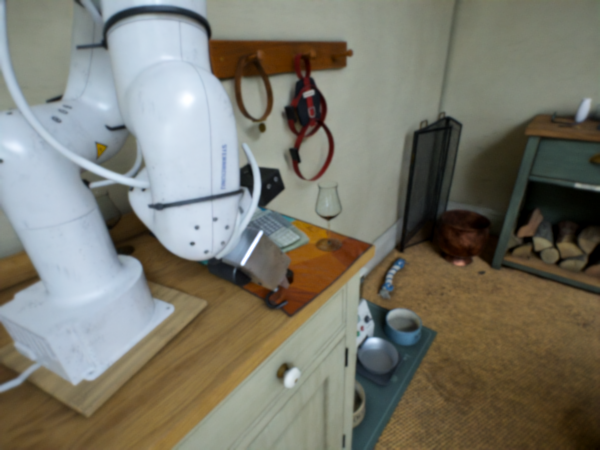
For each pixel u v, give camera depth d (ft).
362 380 4.051
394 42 4.581
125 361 1.258
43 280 1.172
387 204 6.027
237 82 2.501
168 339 1.374
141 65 0.791
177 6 0.754
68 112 1.123
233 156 0.886
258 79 2.852
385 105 4.886
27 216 1.031
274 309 1.537
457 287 5.598
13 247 1.813
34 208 1.025
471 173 6.975
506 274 5.873
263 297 1.612
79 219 1.121
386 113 4.984
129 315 1.294
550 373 4.064
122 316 1.265
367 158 4.892
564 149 4.712
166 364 1.279
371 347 4.442
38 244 1.082
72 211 1.095
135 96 0.761
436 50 5.874
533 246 6.108
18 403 1.152
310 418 2.165
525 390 3.873
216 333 1.415
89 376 1.185
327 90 3.670
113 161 2.100
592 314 4.929
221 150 0.843
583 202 5.849
